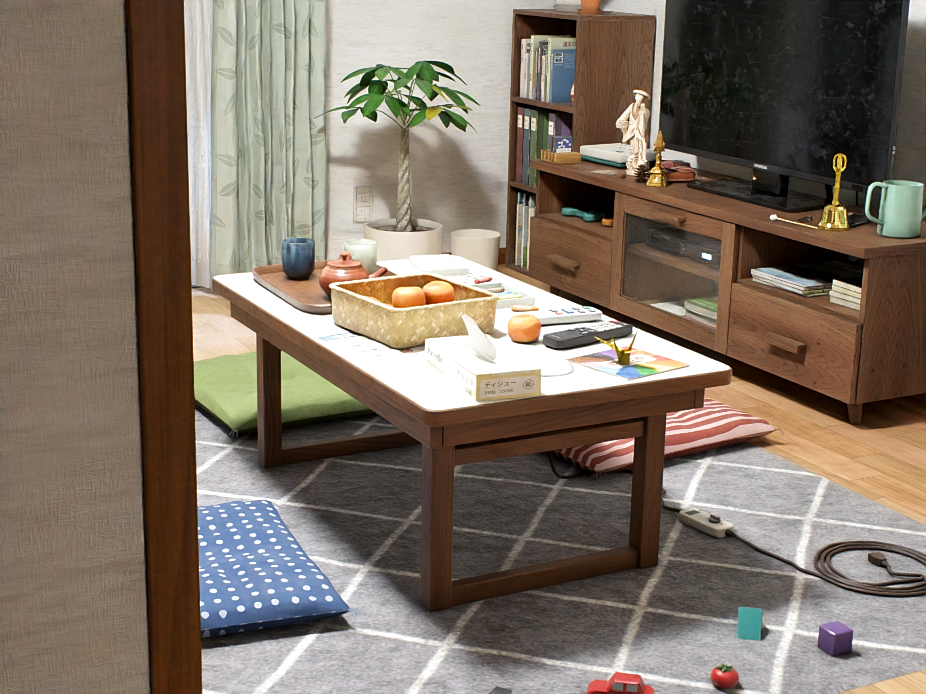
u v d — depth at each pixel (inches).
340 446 134.65
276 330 117.53
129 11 26.01
